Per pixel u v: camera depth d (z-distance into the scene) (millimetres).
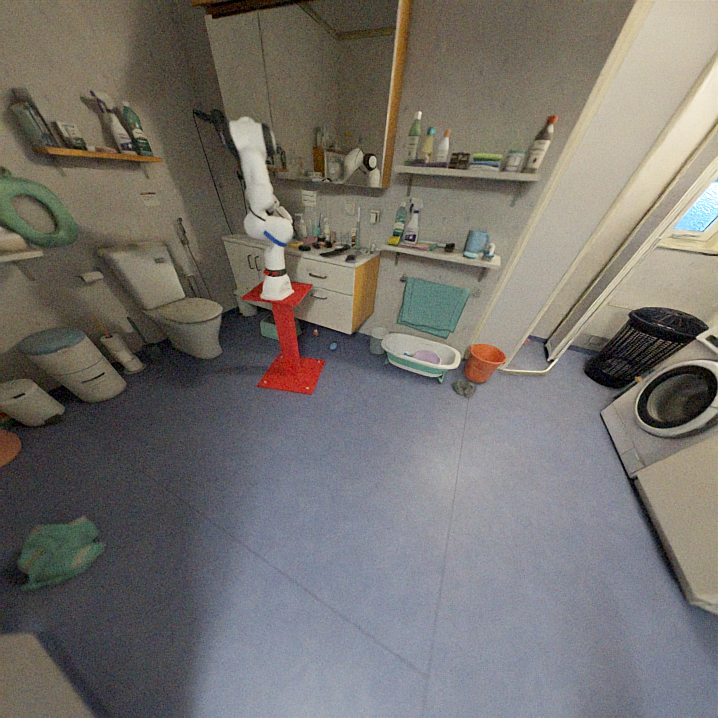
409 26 1093
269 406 1623
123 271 1527
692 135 1449
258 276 1872
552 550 1075
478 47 1050
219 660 777
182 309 1700
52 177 1261
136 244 1575
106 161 1410
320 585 934
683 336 1570
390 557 1017
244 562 974
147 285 1669
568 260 1452
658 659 839
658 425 1283
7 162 1133
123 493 1145
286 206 1896
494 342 1964
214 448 1357
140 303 1697
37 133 1107
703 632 899
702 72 937
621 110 1066
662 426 1261
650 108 1032
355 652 808
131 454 1298
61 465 1229
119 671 748
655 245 1532
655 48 950
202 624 835
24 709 567
